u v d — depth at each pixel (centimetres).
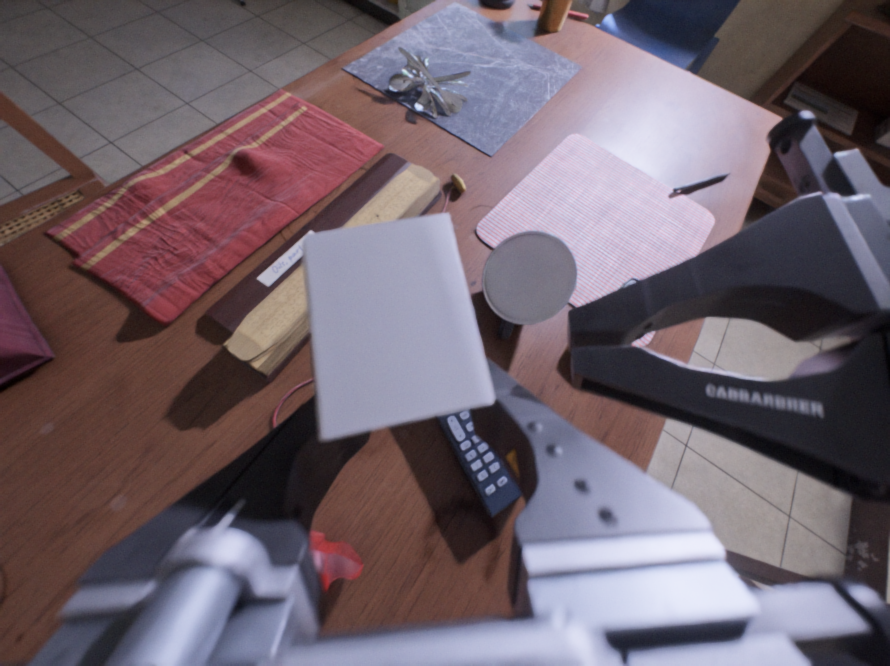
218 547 5.0
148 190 38.1
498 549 27.9
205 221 37.9
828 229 8.9
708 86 61.9
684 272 9.9
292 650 5.2
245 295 33.8
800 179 10.9
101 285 33.8
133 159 134.2
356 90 50.6
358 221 35.8
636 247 43.2
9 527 25.2
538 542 6.0
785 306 9.4
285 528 6.4
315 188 41.1
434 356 7.2
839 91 134.2
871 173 9.7
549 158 48.5
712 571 5.7
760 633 5.3
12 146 130.6
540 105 53.7
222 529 6.4
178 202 38.5
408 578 26.4
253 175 41.0
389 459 29.9
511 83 55.4
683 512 6.5
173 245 36.2
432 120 49.4
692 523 6.3
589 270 40.8
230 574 5.0
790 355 128.8
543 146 49.9
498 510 27.0
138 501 26.7
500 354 35.3
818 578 6.1
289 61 170.7
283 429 9.2
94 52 157.9
